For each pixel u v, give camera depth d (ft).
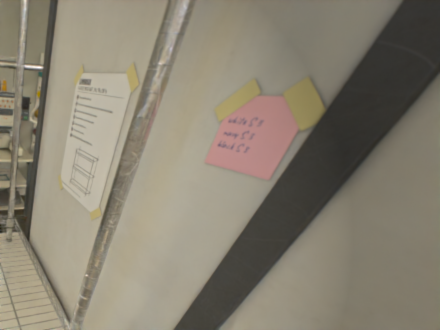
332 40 0.681
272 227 0.821
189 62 1.072
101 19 1.610
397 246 0.610
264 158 0.845
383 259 0.631
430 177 0.560
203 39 1.008
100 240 1.254
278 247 0.810
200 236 1.092
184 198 1.151
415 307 0.593
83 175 1.978
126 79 1.434
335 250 0.709
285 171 0.777
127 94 1.436
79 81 1.916
